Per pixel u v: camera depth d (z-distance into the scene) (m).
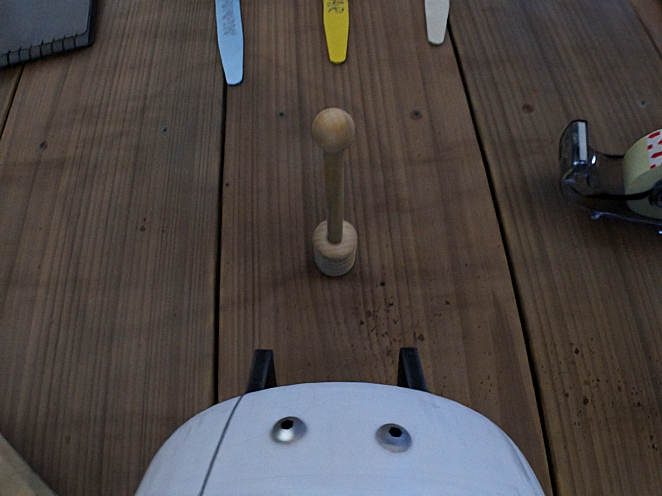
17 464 0.176
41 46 0.271
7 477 0.168
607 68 0.267
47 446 0.187
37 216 0.234
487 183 0.235
